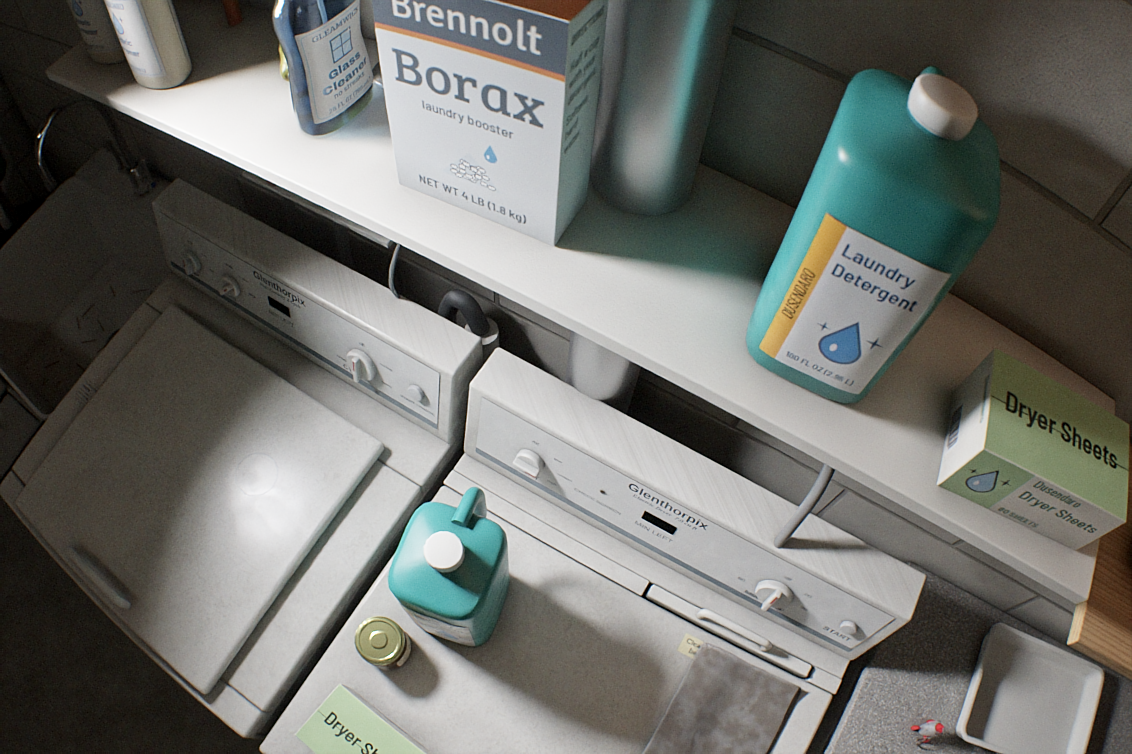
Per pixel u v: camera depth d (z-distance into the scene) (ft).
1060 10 1.168
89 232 5.360
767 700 3.057
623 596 3.331
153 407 3.629
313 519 3.374
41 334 5.283
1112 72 1.183
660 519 3.136
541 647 3.199
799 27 1.673
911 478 1.736
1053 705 2.961
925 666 3.144
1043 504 1.547
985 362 1.689
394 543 3.618
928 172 1.203
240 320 4.025
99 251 5.563
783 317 1.674
